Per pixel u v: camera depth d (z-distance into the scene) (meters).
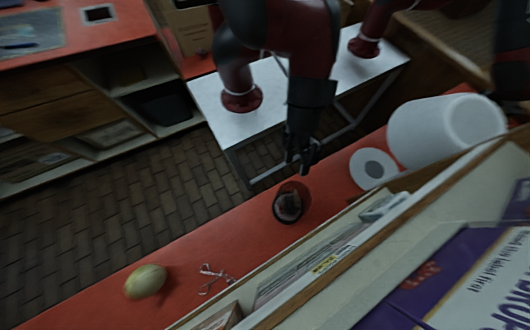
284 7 0.216
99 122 1.122
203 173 1.518
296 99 0.326
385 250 0.130
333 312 0.111
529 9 0.419
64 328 0.417
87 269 1.178
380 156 0.657
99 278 1.161
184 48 1.194
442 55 0.921
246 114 0.795
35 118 0.932
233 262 0.496
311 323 0.109
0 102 0.813
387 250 0.130
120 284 0.459
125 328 0.424
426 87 1.066
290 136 0.399
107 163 1.504
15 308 1.073
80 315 0.429
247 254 0.507
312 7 0.239
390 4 0.772
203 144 1.640
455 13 2.880
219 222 0.539
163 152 1.580
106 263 1.199
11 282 1.125
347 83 0.924
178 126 1.571
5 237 1.228
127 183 1.441
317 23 0.251
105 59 1.195
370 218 0.311
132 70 1.150
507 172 0.166
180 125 1.577
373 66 0.998
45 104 0.905
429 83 1.043
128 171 1.485
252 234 0.530
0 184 1.258
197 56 1.215
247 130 0.758
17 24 0.849
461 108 0.318
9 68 0.734
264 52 0.529
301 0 0.228
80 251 1.219
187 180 1.483
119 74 1.127
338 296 0.116
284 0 0.214
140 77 1.127
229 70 0.588
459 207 0.148
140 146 1.477
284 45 0.254
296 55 0.285
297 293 0.117
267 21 0.214
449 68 0.932
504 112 0.516
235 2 0.203
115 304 0.441
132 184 1.440
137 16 0.939
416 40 1.003
